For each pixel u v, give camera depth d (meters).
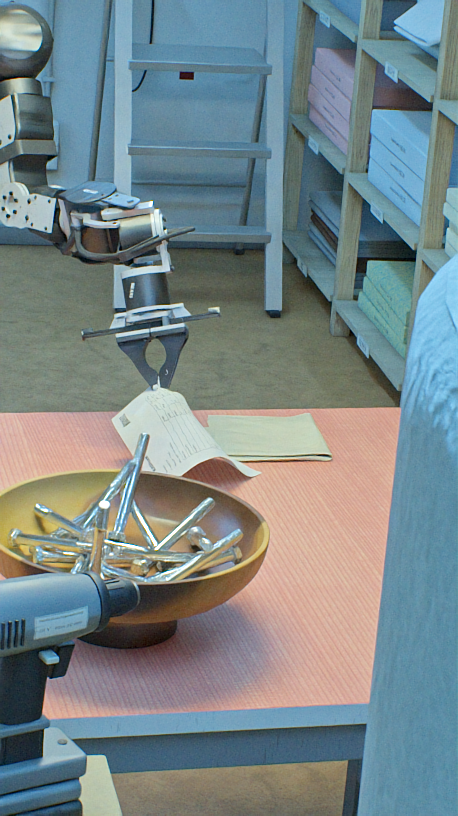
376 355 5.192
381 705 0.815
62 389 5.091
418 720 0.764
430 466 0.753
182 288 5.929
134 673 2.173
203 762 2.142
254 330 5.626
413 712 0.770
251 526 2.293
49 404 4.989
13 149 2.828
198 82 6.147
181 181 6.128
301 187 6.317
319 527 2.561
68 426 2.813
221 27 6.103
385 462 2.778
